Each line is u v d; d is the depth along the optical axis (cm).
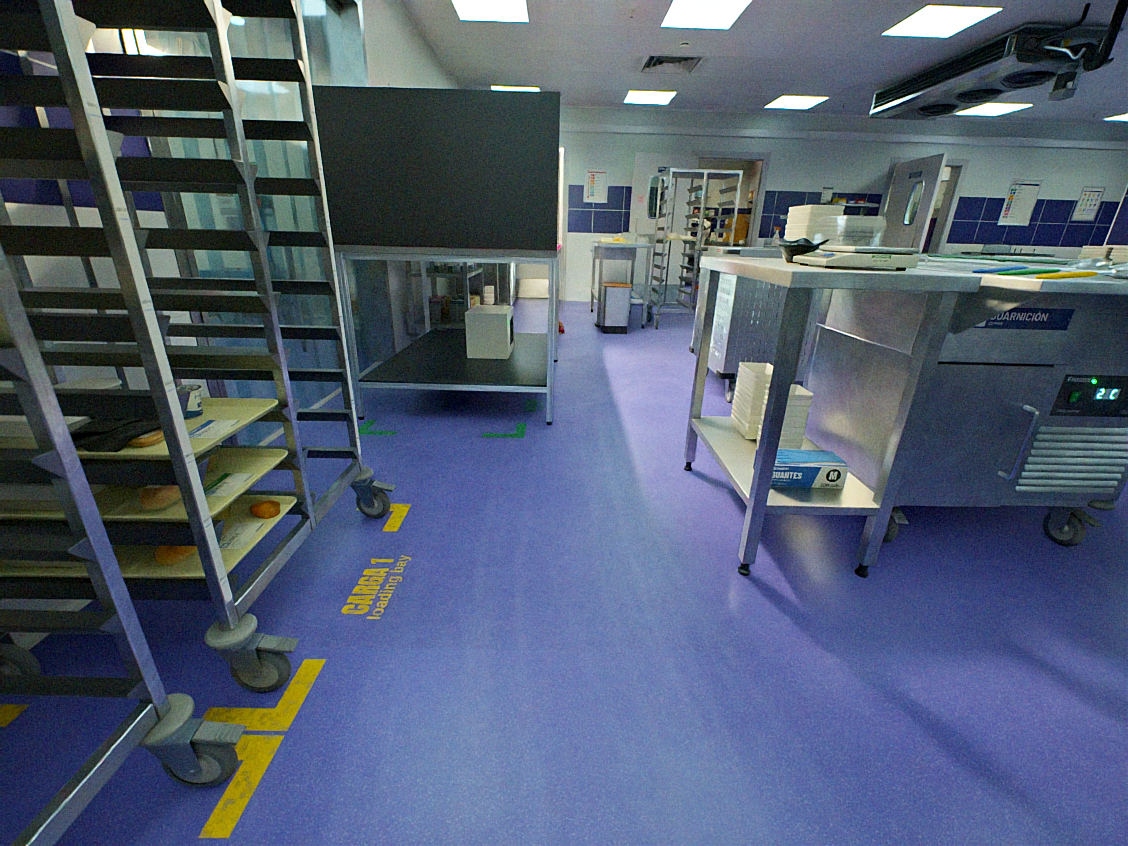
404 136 213.1
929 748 99.5
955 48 441.3
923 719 105.6
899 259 123.7
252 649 101.3
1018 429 148.0
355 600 134.9
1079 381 143.8
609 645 122.6
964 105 512.5
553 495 192.6
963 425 147.4
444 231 227.0
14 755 93.3
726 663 118.3
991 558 160.9
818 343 199.1
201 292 111.5
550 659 118.1
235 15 120.5
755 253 272.2
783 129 686.1
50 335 80.4
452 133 212.5
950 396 144.0
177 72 124.0
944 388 143.1
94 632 72.7
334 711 103.8
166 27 93.1
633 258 588.7
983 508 191.6
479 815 86.0
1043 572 154.6
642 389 329.9
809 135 684.6
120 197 72.5
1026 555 162.9
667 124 682.9
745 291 280.0
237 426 102.4
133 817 84.2
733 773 93.9
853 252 124.8
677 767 94.7
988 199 720.6
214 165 98.9
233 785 89.3
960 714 106.9
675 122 682.1
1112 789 92.7
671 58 487.0
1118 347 139.0
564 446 237.5
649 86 579.5
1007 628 131.4
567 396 311.3
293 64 122.5
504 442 240.2
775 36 427.4
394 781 90.9
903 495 156.0
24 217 116.5
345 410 157.6
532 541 163.4
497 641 122.9
